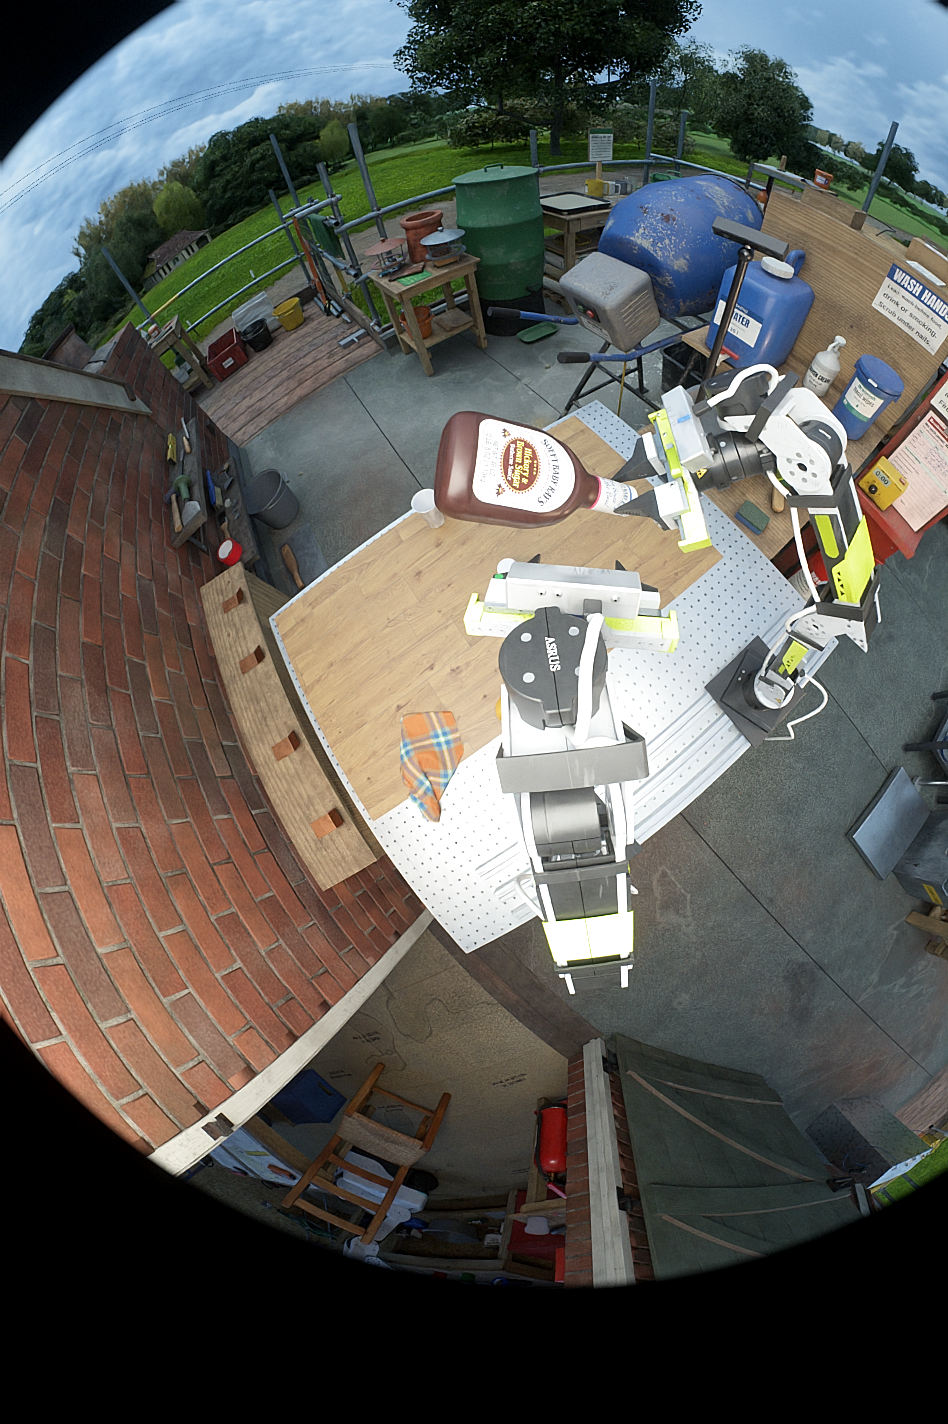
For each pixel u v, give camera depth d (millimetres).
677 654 869
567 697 199
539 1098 823
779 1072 762
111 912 195
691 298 1058
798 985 1026
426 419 2240
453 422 349
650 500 421
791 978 1052
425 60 6304
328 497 2058
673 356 2122
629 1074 730
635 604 257
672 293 1048
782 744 1513
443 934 1246
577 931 233
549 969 1184
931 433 652
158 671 696
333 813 864
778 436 311
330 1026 387
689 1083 689
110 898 213
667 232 867
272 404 2457
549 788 193
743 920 1221
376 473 2099
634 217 885
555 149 15583
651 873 1345
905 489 753
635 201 861
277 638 904
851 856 1273
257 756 896
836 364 742
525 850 205
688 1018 1029
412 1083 832
